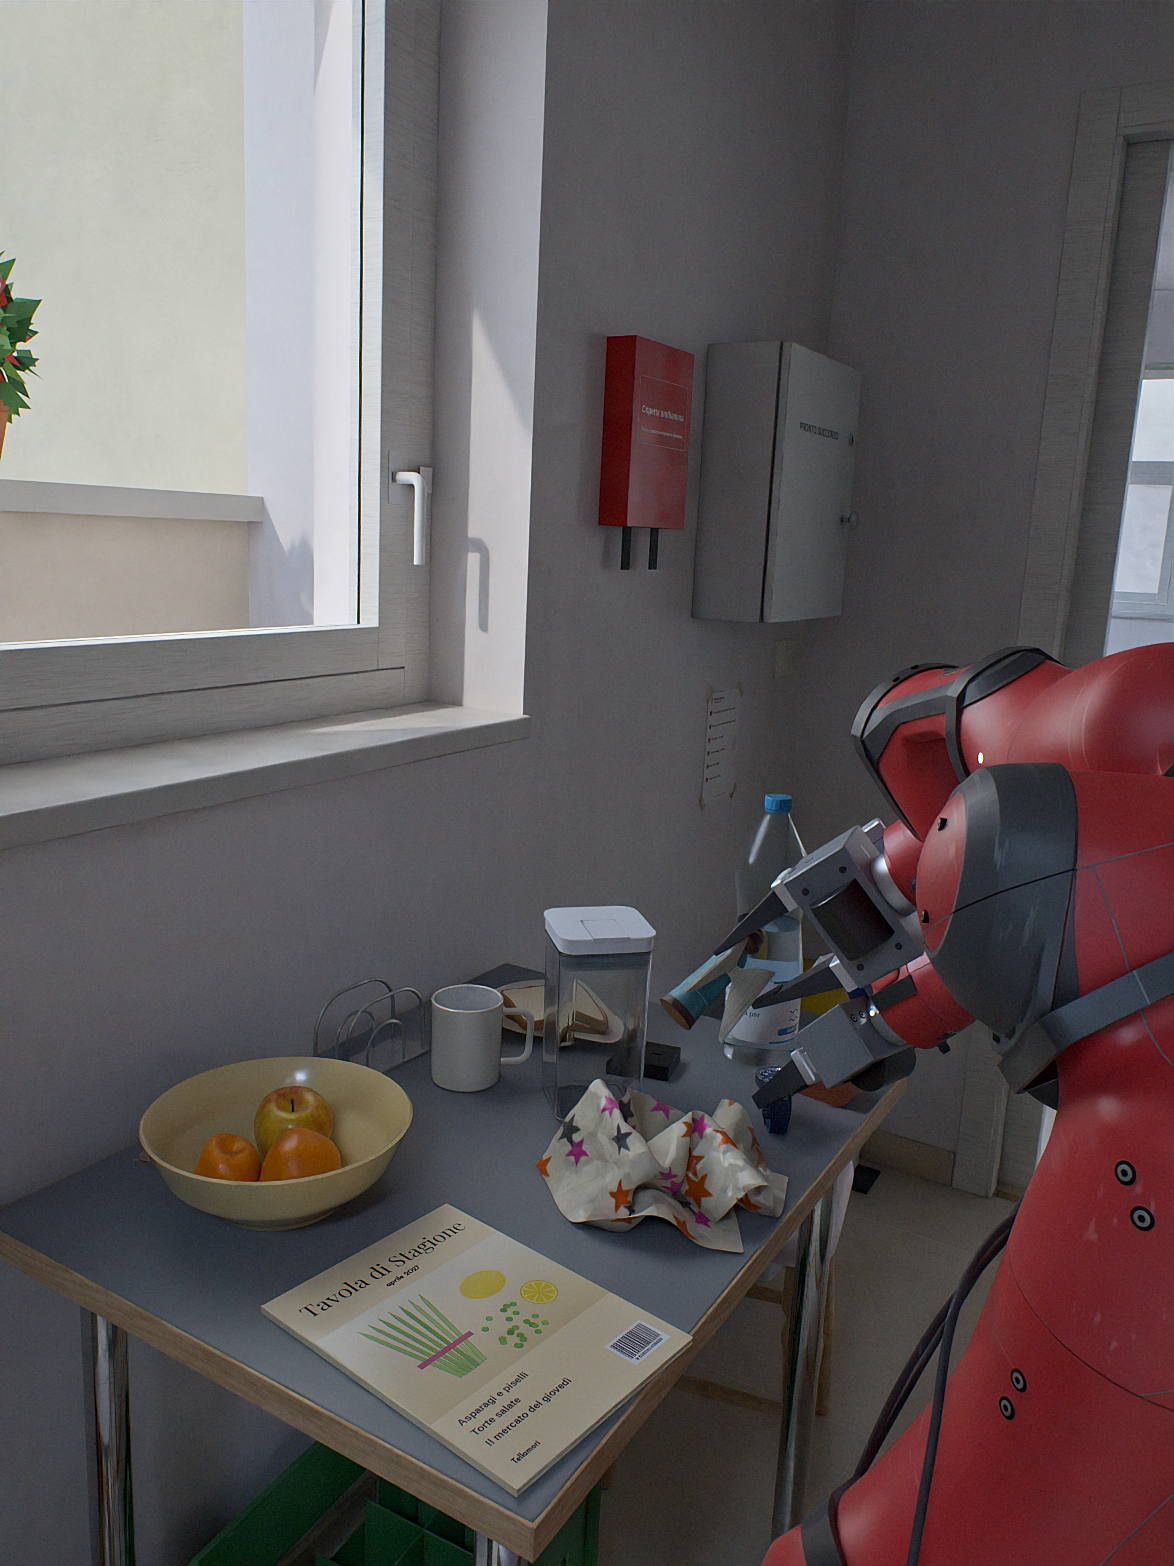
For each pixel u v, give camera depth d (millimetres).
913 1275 2269
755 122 2046
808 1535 511
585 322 1684
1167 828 445
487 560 1681
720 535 2049
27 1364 1124
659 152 1790
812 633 2582
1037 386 2276
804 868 1005
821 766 2616
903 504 2441
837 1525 511
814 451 2087
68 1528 1195
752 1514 1694
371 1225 1050
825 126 2301
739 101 1985
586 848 1901
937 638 2444
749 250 2096
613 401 1747
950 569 2411
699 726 2199
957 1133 2578
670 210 1842
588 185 1642
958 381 2350
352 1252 1010
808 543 2125
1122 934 436
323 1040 1421
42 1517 1165
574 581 1757
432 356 1672
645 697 2000
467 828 1613
